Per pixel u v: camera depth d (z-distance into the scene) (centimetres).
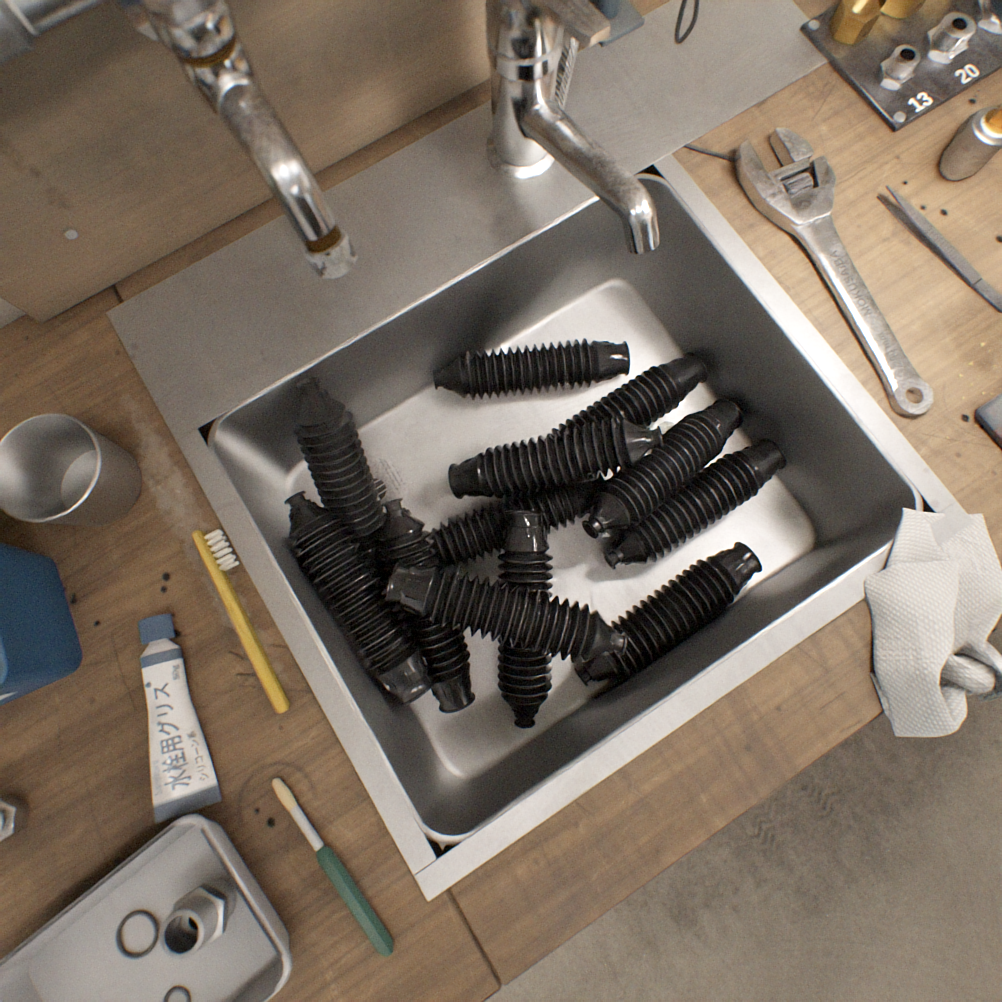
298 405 48.8
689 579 52.2
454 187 47.9
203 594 41.7
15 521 43.0
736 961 110.9
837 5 50.3
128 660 40.9
